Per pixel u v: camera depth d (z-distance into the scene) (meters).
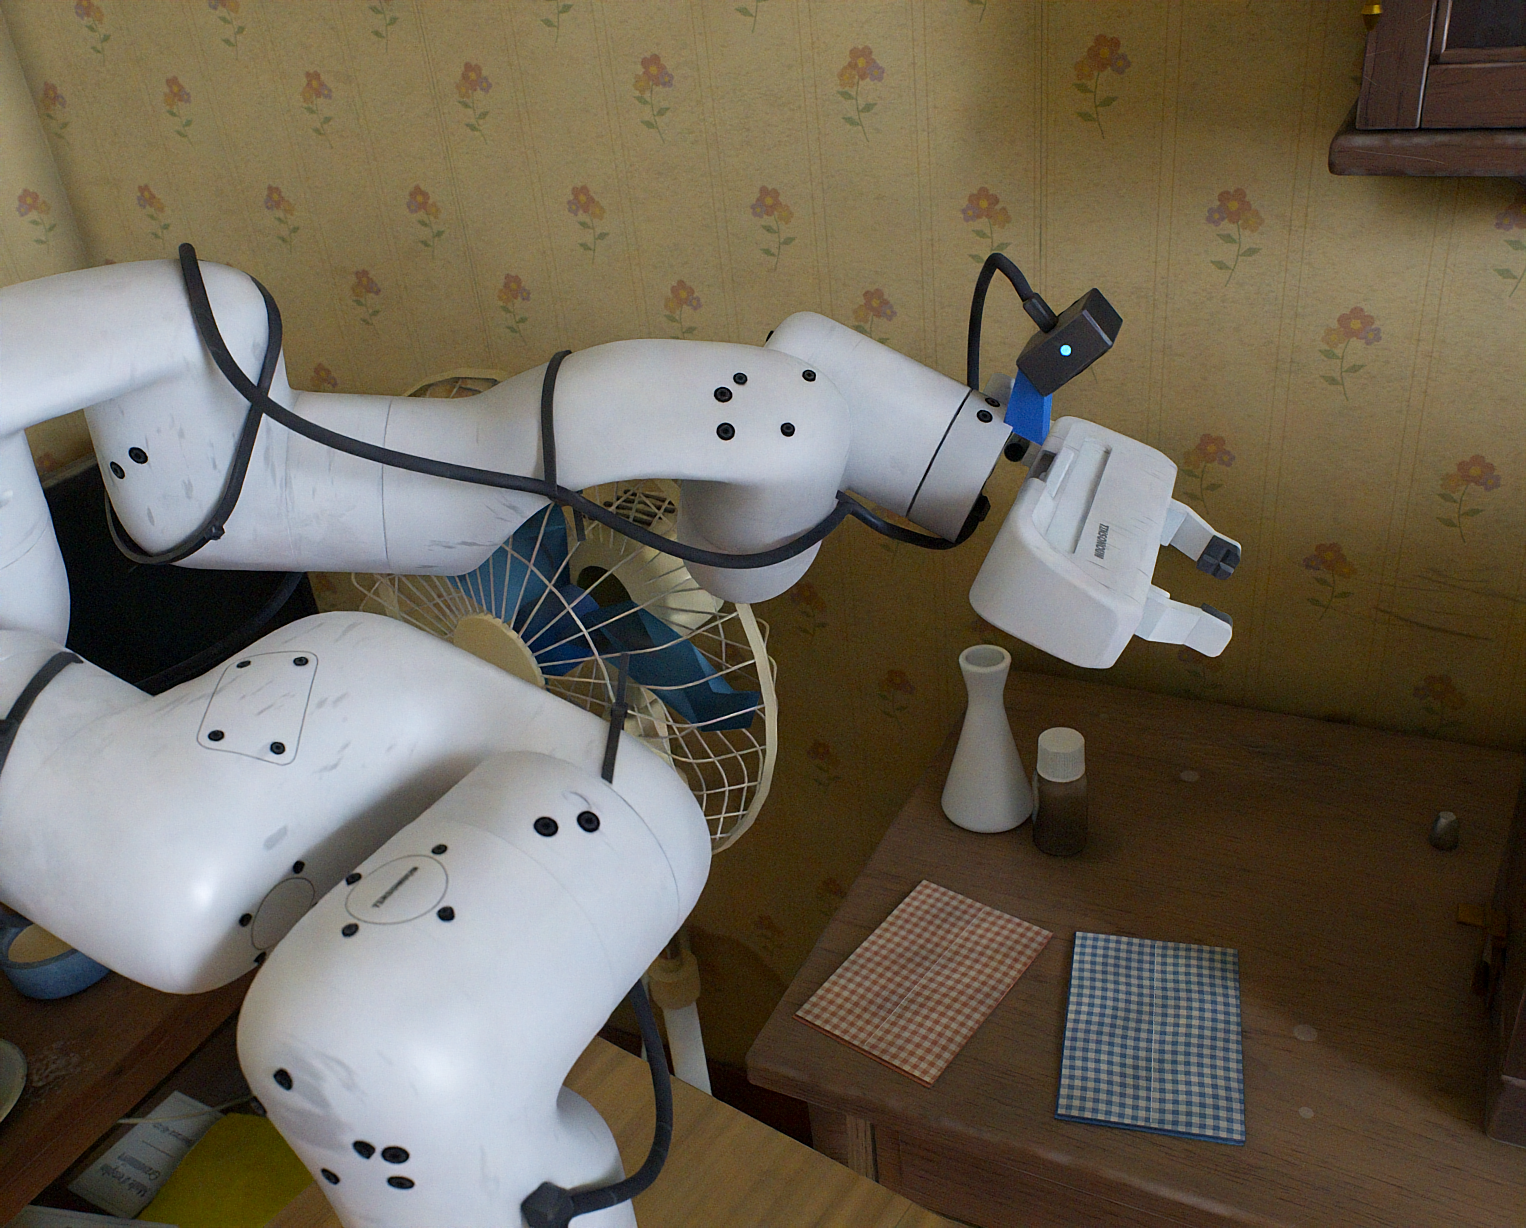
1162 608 0.619
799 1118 1.605
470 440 0.593
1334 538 0.974
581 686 1.410
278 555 0.601
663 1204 0.662
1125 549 0.631
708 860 0.484
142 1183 1.471
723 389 0.576
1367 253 0.870
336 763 0.458
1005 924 0.864
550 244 1.149
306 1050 0.370
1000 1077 0.760
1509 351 0.862
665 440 0.565
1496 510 0.914
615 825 0.444
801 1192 0.661
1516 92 0.680
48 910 0.427
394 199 1.200
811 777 1.327
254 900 0.430
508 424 0.582
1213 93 0.864
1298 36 0.827
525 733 0.468
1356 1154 0.695
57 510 1.129
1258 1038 0.768
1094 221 0.937
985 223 0.972
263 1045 0.378
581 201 1.114
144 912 0.413
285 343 1.351
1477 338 0.867
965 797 0.944
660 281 1.119
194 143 1.272
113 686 0.466
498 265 1.185
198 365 0.537
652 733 1.074
